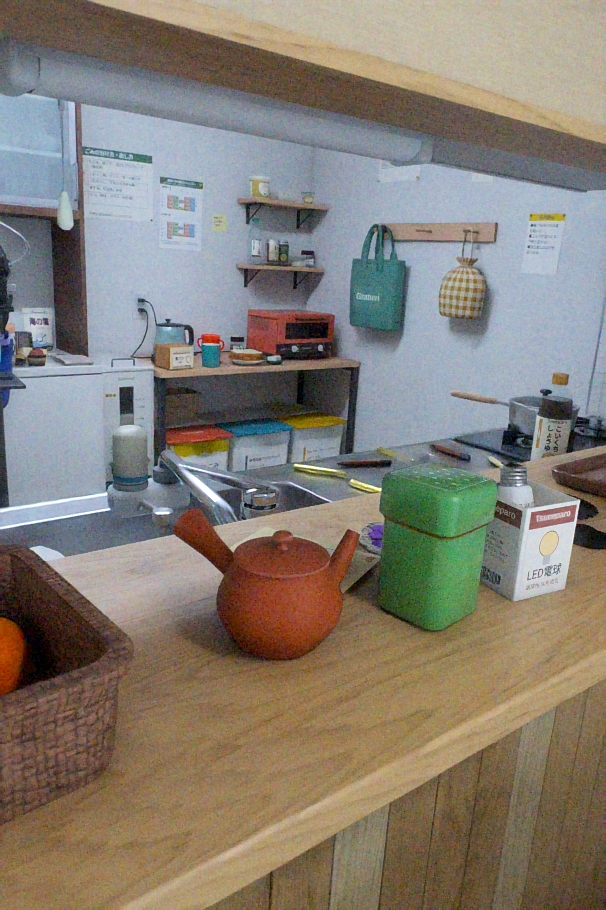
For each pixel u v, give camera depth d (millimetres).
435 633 578
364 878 873
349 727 454
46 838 355
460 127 754
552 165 1224
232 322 3408
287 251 3380
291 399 3750
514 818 1088
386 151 947
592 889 1379
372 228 3049
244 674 505
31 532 1198
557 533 645
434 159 1237
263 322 3219
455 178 2777
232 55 535
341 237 3360
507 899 1148
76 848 350
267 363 3105
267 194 3213
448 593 569
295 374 3725
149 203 3008
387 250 3125
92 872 338
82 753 384
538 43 697
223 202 3219
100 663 378
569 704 1107
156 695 475
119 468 1041
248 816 377
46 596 468
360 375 3372
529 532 625
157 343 2925
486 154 1151
